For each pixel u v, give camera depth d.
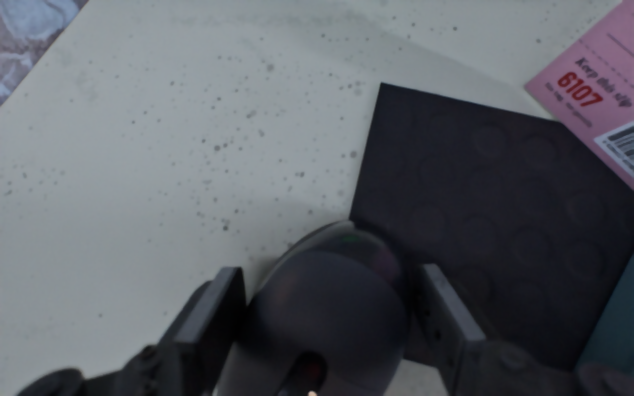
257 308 0.093
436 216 0.129
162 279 0.125
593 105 0.124
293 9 0.159
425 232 0.128
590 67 0.117
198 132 0.141
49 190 0.134
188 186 0.135
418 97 0.143
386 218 0.129
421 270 0.099
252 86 0.148
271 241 0.129
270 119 0.143
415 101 0.143
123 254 0.127
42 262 0.126
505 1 0.162
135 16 0.157
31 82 0.147
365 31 0.156
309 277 0.090
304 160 0.138
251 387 0.086
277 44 0.154
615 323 0.112
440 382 0.117
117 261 0.127
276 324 0.086
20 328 0.120
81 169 0.136
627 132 0.120
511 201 0.131
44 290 0.124
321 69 0.150
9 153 0.138
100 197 0.133
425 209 0.130
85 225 0.130
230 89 0.147
